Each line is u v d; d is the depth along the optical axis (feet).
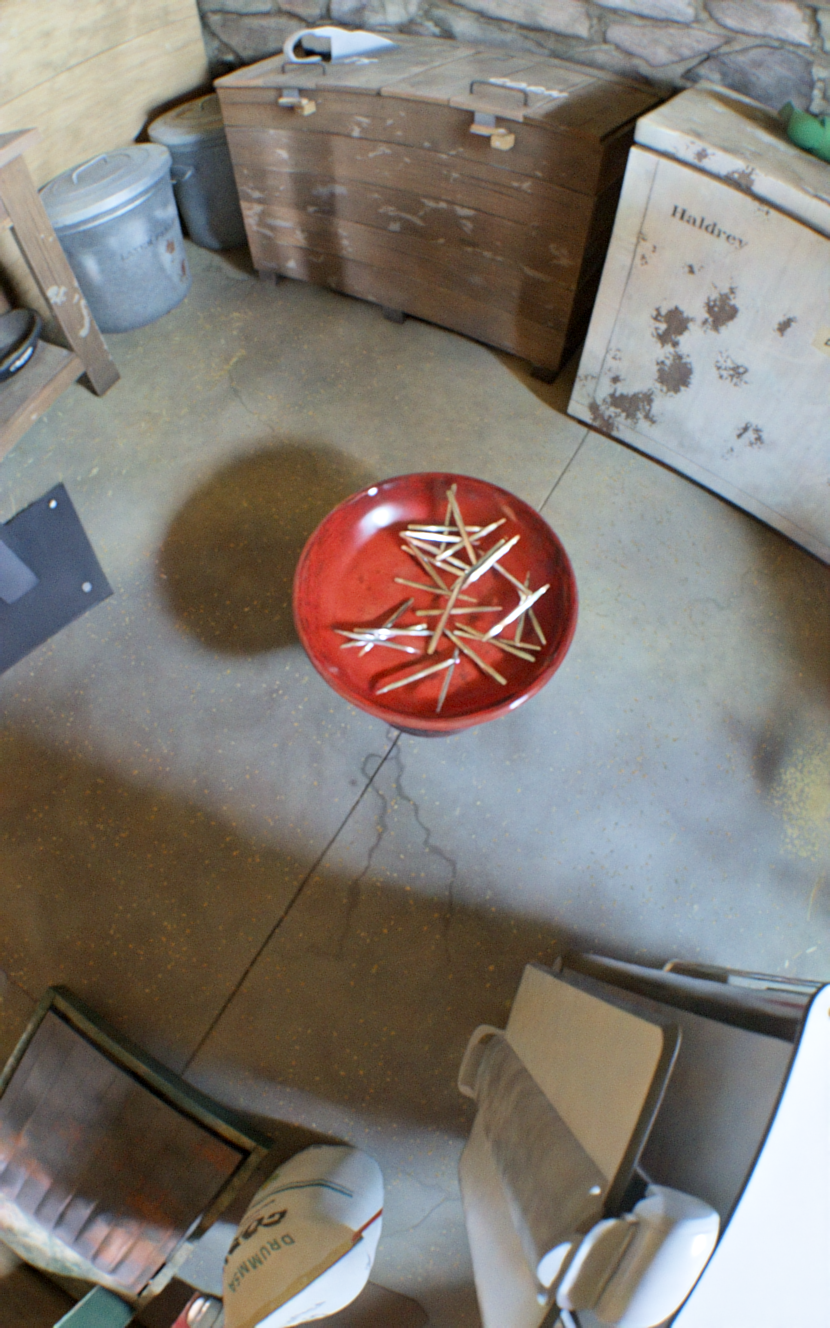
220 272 5.796
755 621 4.431
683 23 2.525
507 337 4.872
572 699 4.263
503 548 3.437
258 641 4.422
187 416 5.099
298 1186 2.649
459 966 3.743
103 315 5.254
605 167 3.072
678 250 2.996
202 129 4.315
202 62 4.543
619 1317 0.790
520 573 3.503
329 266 5.065
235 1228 3.130
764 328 3.111
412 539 3.466
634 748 4.151
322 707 4.270
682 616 4.445
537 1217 1.186
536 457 4.884
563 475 4.828
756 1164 0.936
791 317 2.912
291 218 4.669
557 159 3.098
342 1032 3.617
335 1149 3.197
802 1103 0.969
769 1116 0.992
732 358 3.467
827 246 2.333
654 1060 1.140
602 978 2.641
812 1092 0.975
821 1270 0.789
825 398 3.235
